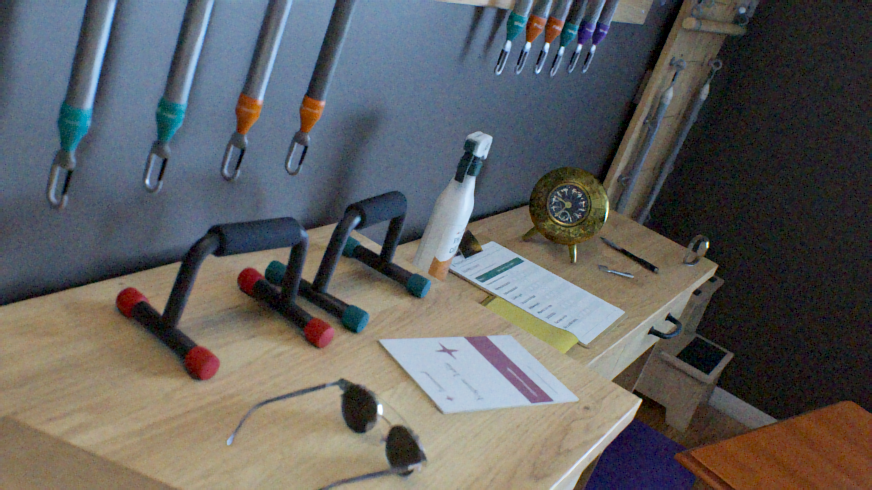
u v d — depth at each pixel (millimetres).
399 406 1035
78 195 984
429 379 1104
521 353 1248
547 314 1606
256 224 1001
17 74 849
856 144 3160
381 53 1348
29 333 918
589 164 2440
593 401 1205
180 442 852
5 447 762
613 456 2917
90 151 969
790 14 3195
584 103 2181
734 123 3337
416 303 1282
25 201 927
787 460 1526
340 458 914
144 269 1133
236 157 1180
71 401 849
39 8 835
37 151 910
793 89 3227
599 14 1812
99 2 811
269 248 1019
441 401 1069
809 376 3348
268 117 1196
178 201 1126
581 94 2135
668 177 3292
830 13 3136
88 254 1039
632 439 3056
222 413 913
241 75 1113
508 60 1719
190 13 917
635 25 2220
